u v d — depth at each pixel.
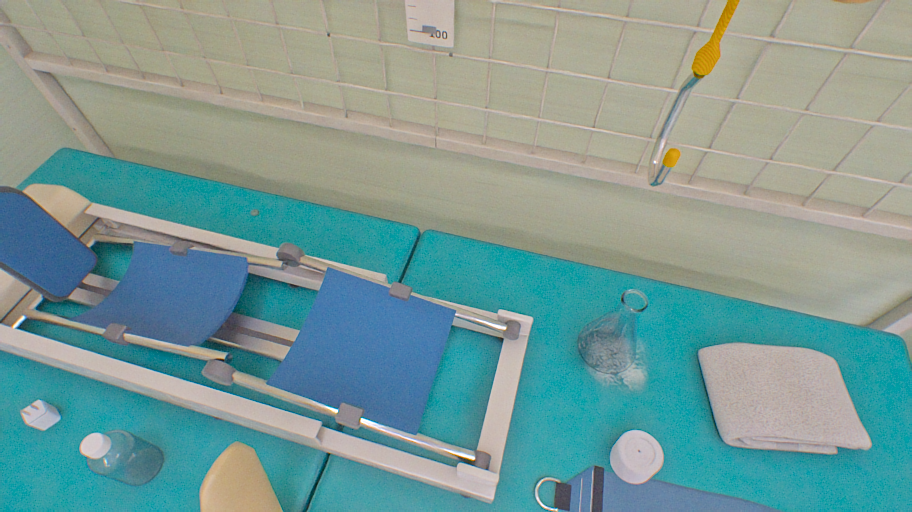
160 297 0.839
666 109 0.820
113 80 1.103
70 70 1.117
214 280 0.829
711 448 0.765
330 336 0.772
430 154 1.061
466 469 0.658
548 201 1.076
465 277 0.955
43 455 0.757
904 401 0.810
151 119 1.241
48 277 0.826
